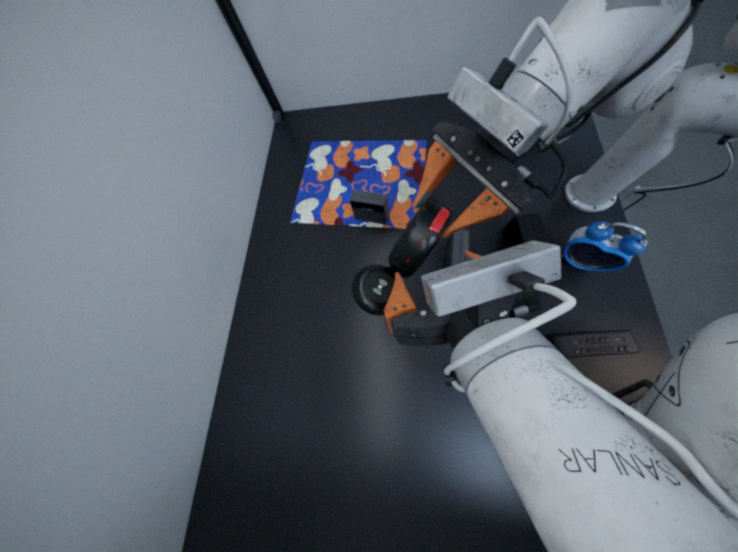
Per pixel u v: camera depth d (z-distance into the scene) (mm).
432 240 305
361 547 513
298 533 537
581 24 196
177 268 548
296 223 800
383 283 369
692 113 419
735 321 99
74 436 375
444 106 866
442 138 299
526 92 225
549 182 713
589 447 114
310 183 842
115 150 429
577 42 199
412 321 232
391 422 578
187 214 573
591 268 597
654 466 106
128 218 449
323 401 615
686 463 106
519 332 129
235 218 740
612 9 185
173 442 538
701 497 100
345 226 769
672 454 119
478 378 168
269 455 594
